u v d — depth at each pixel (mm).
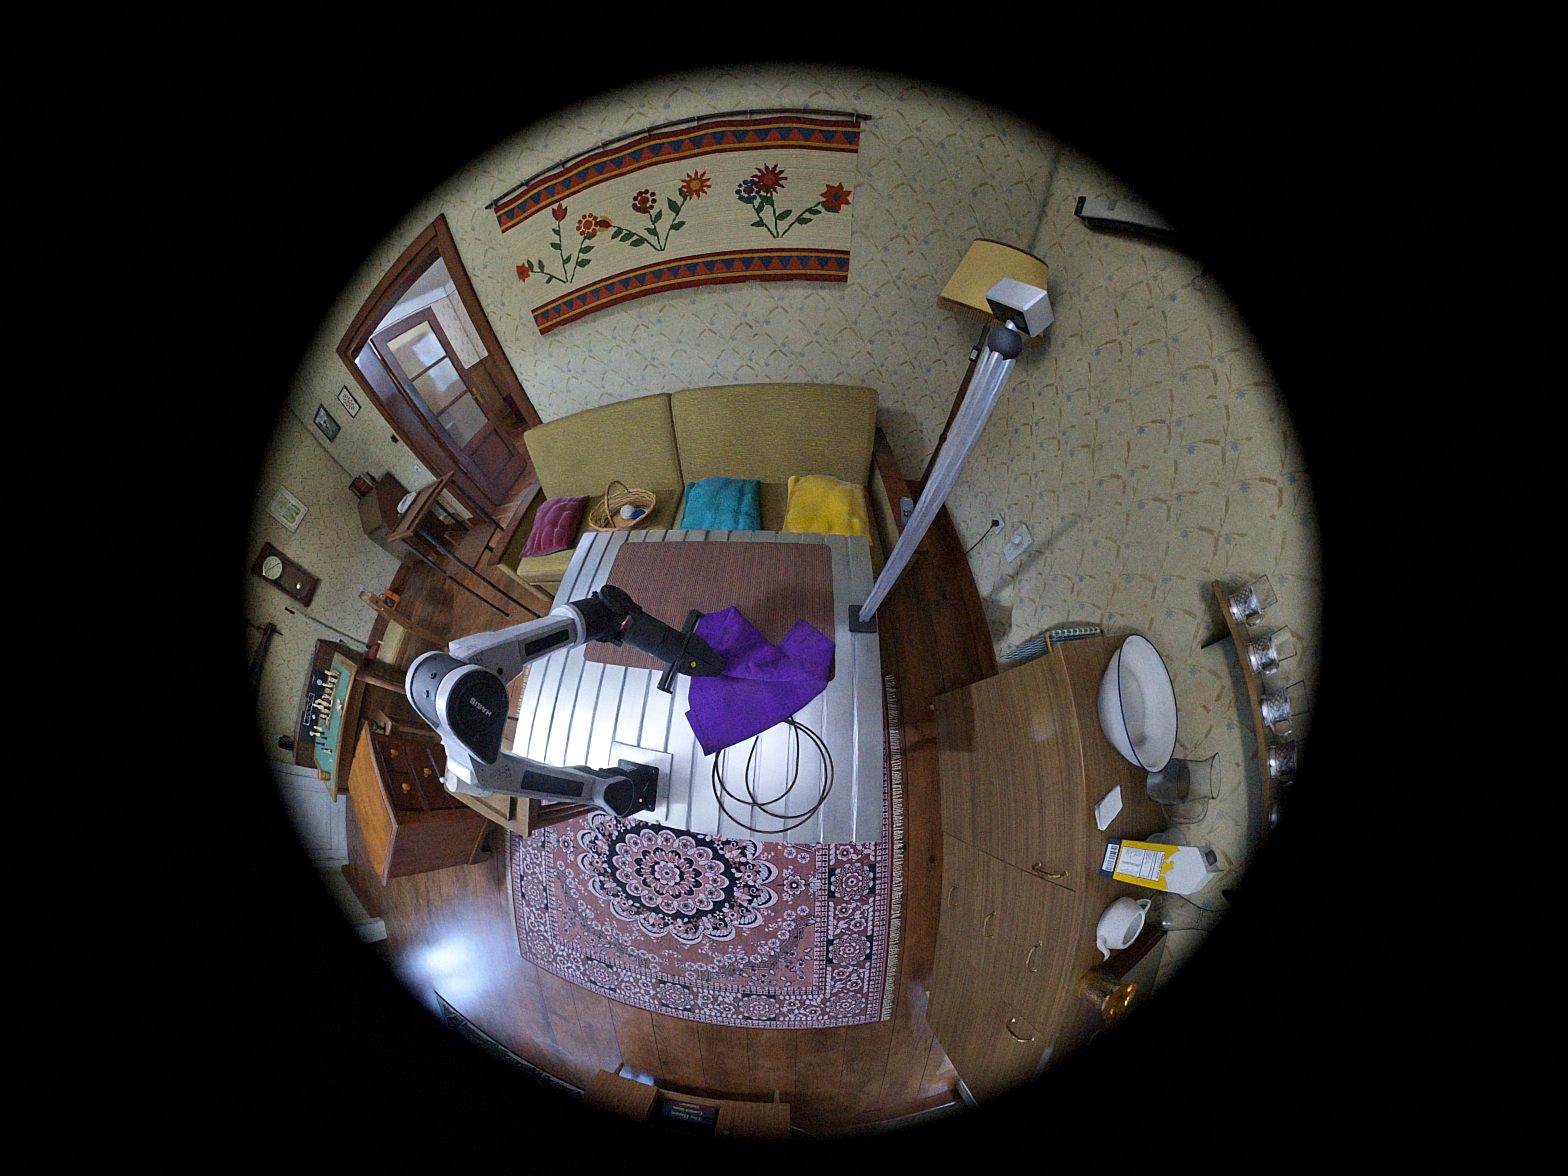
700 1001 515
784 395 985
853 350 1056
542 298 607
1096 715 392
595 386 1124
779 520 1160
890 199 390
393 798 350
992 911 431
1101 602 621
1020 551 1024
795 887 860
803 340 1025
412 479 1196
